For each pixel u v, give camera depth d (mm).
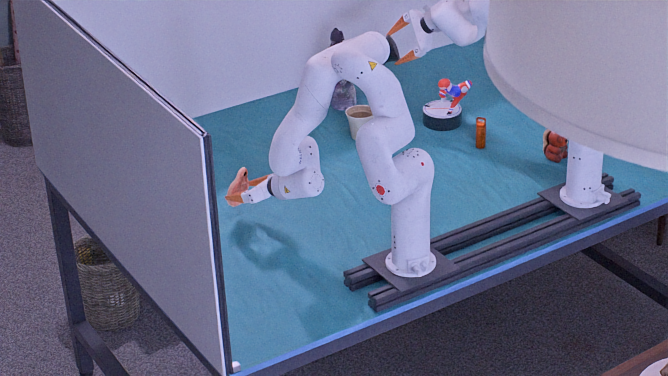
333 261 3281
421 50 3784
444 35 4497
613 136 977
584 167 3411
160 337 4256
